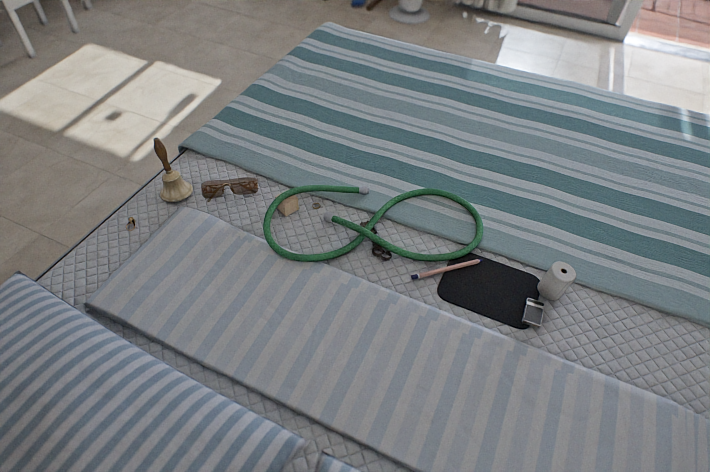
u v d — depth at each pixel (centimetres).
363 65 167.9
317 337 96.2
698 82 280.4
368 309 100.8
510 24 323.5
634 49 304.9
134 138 232.2
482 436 84.2
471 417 86.4
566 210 123.0
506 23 324.6
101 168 217.3
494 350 95.4
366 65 168.0
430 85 160.5
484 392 89.5
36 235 190.2
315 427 85.7
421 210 121.5
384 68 167.0
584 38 313.0
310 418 86.6
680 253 114.5
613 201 125.7
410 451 82.5
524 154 137.6
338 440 84.4
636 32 320.9
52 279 105.3
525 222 119.8
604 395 89.7
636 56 299.0
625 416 86.9
